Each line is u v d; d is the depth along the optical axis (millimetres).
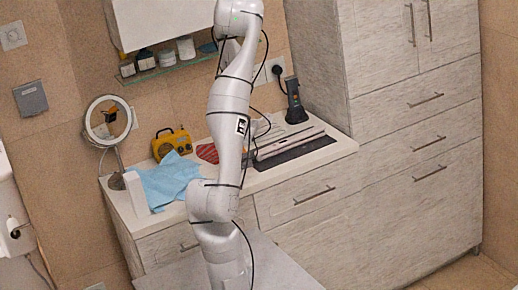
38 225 2312
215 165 2293
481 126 2587
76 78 2192
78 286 2472
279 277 1674
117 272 2528
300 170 2204
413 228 2612
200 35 2341
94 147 2309
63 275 2427
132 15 2031
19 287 2847
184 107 2413
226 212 1454
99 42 2185
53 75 2152
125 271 2543
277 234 2262
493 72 2454
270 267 1715
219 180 1451
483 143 2660
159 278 1744
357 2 2125
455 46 2379
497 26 2342
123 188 2237
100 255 2469
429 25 2246
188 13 2112
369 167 2393
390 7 2189
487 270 2804
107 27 2179
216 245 1502
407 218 2576
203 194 1456
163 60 2211
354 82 2231
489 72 2476
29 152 2205
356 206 2377
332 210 2333
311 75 2435
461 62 2419
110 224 2443
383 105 2322
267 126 2494
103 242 2456
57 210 2327
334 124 2405
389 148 2404
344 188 2322
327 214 2329
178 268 1771
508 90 2411
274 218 2232
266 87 2535
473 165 2645
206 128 2483
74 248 2409
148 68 2214
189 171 2253
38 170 2243
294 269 1693
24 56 2084
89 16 2137
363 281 2533
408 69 2316
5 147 2160
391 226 2551
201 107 2443
